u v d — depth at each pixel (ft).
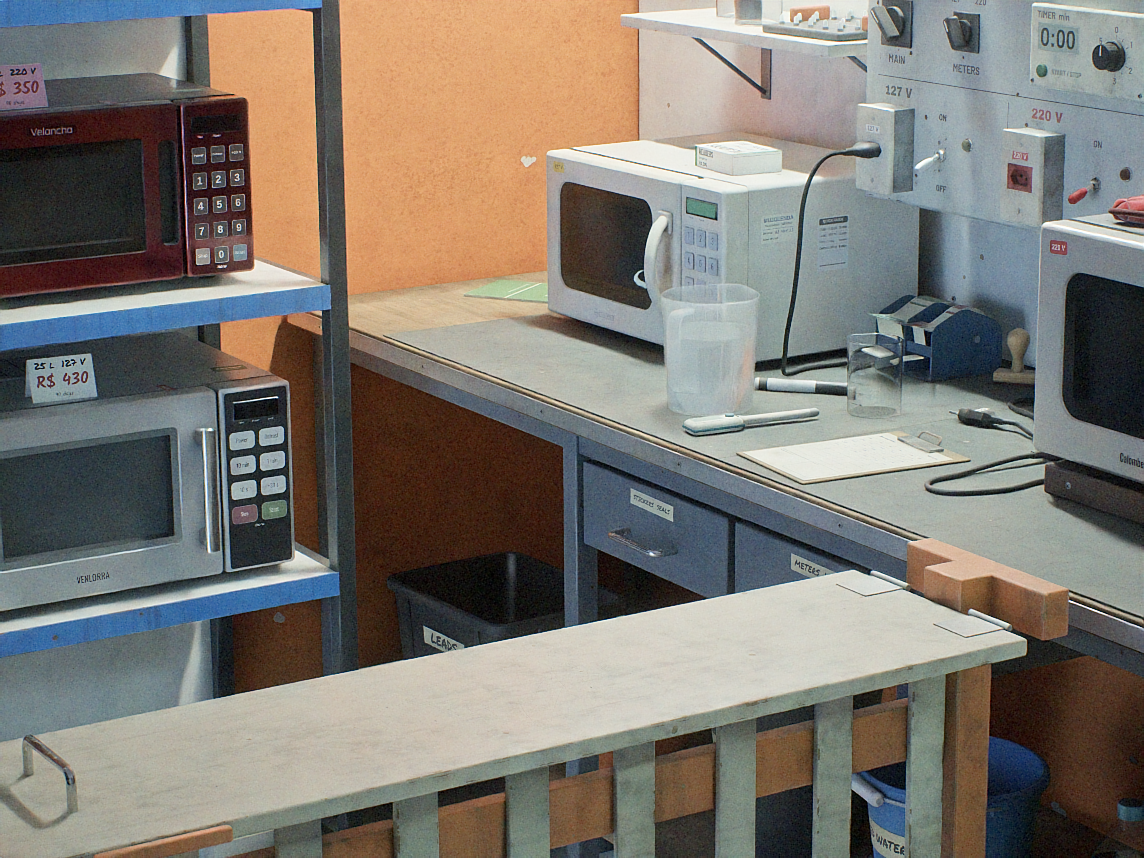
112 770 7.814
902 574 10.303
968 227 12.915
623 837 8.677
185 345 13.507
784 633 8.956
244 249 12.670
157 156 12.359
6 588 12.259
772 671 8.594
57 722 14.060
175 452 12.565
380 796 7.690
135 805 7.556
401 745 7.990
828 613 9.156
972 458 11.057
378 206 14.475
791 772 9.029
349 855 8.182
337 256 12.660
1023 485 10.597
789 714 11.933
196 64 13.644
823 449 11.162
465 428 15.042
